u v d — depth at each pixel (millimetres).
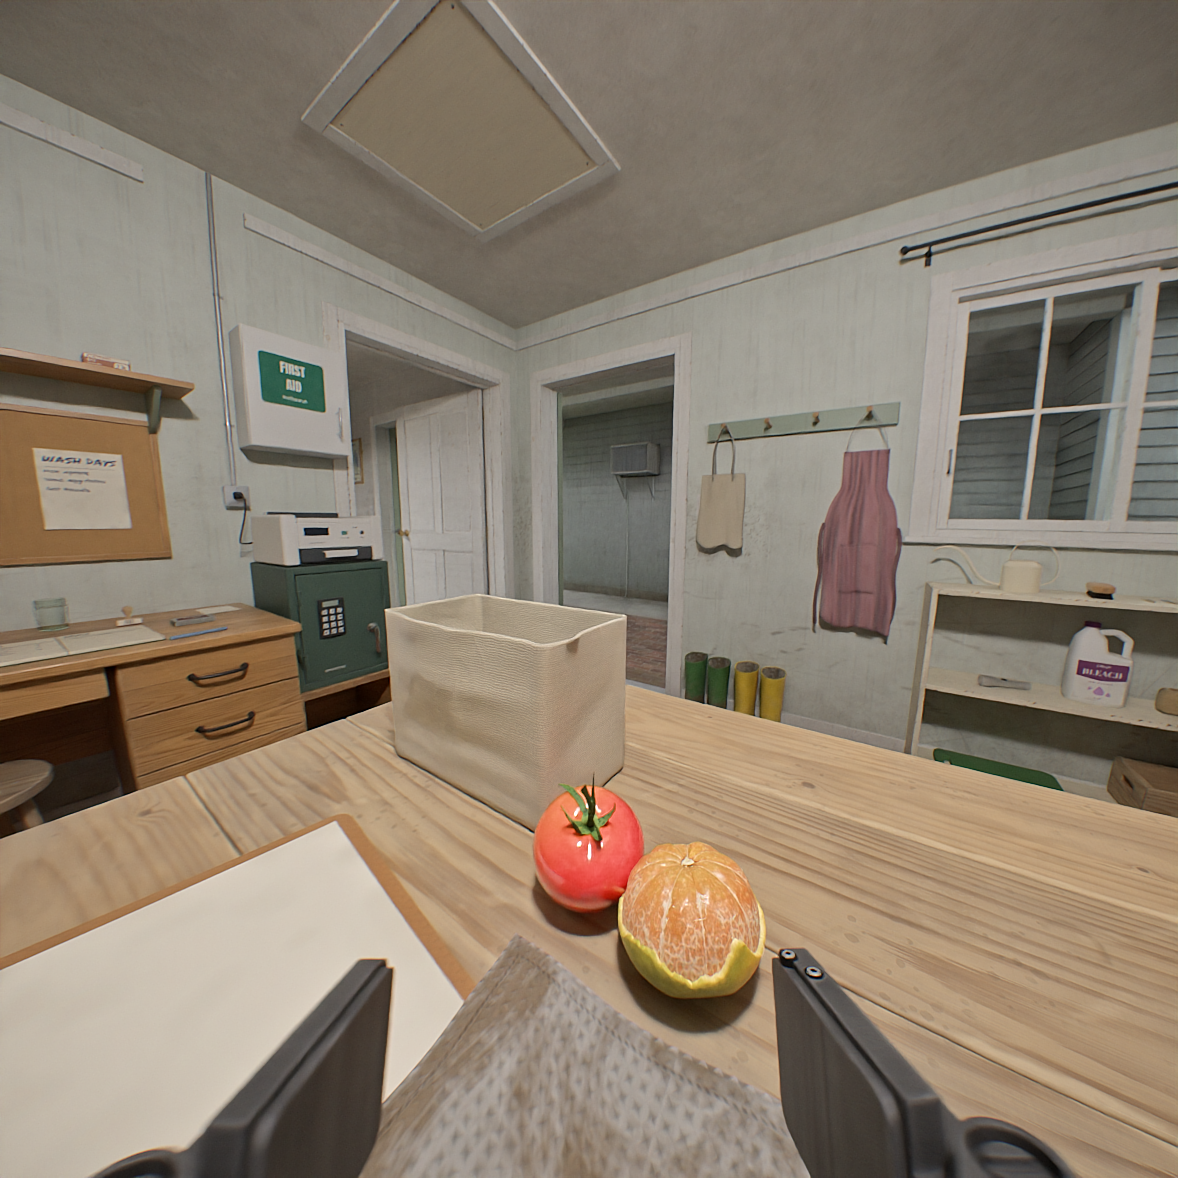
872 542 1793
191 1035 174
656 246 1991
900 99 1235
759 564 2161
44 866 263
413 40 1087
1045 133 1311
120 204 1342
